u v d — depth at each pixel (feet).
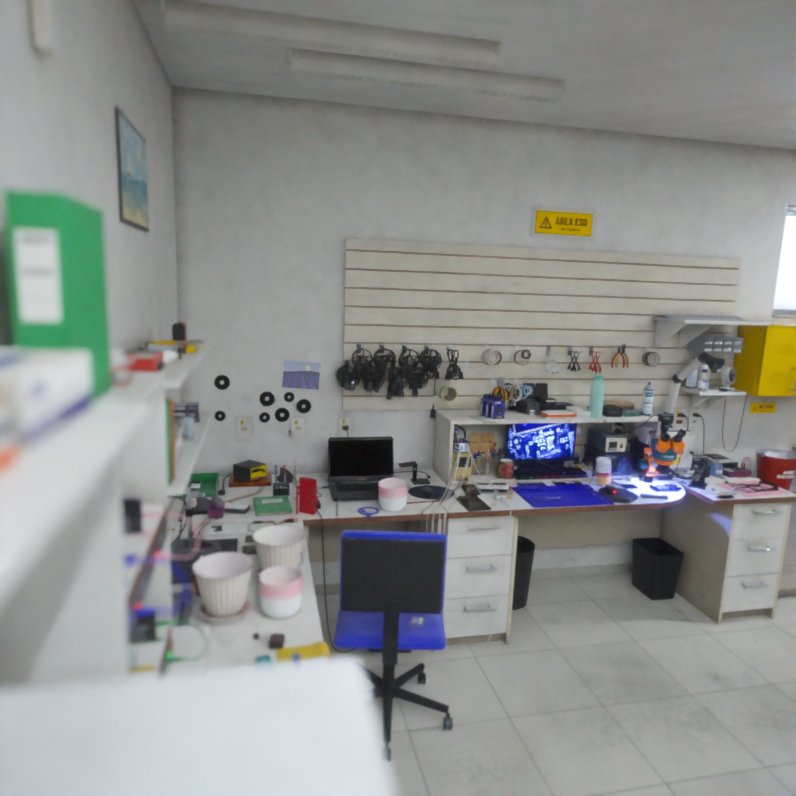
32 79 3.866
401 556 7.554
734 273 12.806
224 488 10.636
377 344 11.432
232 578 6.311
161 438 4.718
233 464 10.934
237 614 6.613
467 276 11.572
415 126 10.931
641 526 13.211
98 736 1.876
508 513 10.135
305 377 11.309
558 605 12.131
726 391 12.576
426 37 7.483
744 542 11.436
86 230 3.373
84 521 3.164
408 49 7.467
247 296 10.832
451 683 9.623
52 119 4.235
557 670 10.053
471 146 11.210
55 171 4.292
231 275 10.711
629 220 12.146
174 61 8.827
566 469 11.954
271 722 1.963
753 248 12.866
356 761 1.816
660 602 12.396
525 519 12.564
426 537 7.586
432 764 7.981
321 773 1.767
